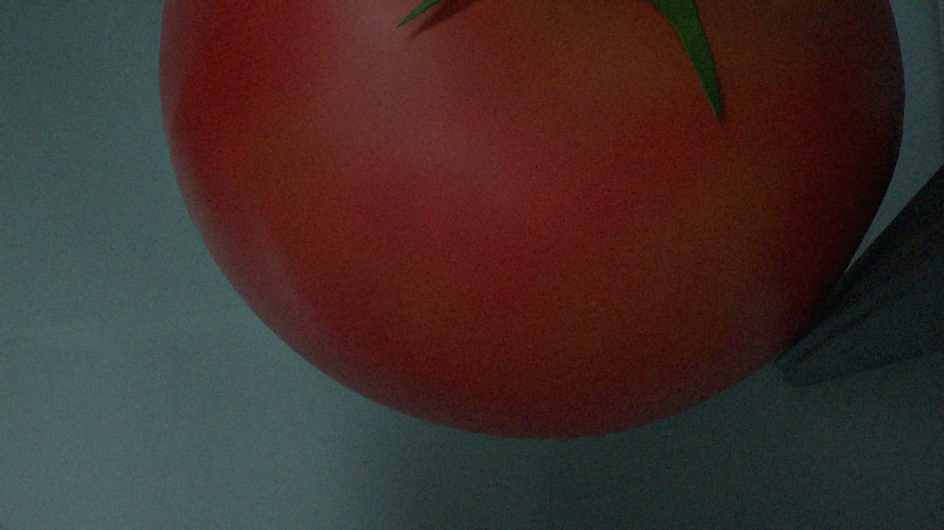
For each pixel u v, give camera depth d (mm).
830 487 227
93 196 208
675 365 129
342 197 122
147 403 200
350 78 121
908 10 263
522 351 125
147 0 220
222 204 130
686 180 122
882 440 232
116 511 194
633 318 124
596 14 124
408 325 125
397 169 120
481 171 120
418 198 121
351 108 121
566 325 124
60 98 211
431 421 138
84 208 207
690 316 126
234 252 131
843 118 129
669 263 123
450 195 120
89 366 200
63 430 196
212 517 198
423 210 121
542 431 135
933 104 258
